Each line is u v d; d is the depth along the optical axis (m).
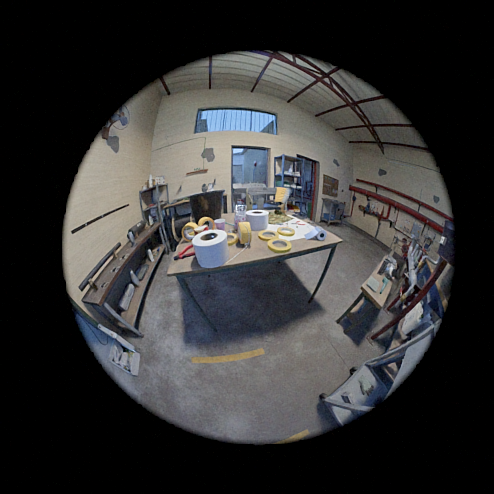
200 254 0.428
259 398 0.279
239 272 1.576
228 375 0.458
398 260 1.582
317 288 0.984
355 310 0.731
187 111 0.815
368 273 1.402
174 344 0.580
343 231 3.113
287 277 1.501
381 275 0.614
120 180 0.530
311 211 3.637
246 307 1.109
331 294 1.188
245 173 5.606
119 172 0.444
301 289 1.312
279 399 0.260
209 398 0.217
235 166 5.989
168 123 0.813
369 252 2.017
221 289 1.301
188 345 0.627
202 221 0.677
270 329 0.890
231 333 0.836
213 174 2.056
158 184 1.296
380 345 0.354
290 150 2.217
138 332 0.435
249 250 0.583
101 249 0.365
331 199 3.145
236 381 0.416
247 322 0.955
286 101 1.187
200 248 0.412
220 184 2.231
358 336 0.597
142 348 0.352
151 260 1.290
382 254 1.915
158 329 0.643
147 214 1.578
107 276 0.331
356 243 2.416
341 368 0.377
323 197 3.272
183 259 0.498
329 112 1.129
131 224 1.040
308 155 2.392
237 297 1.218
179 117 0.842
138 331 0.443
